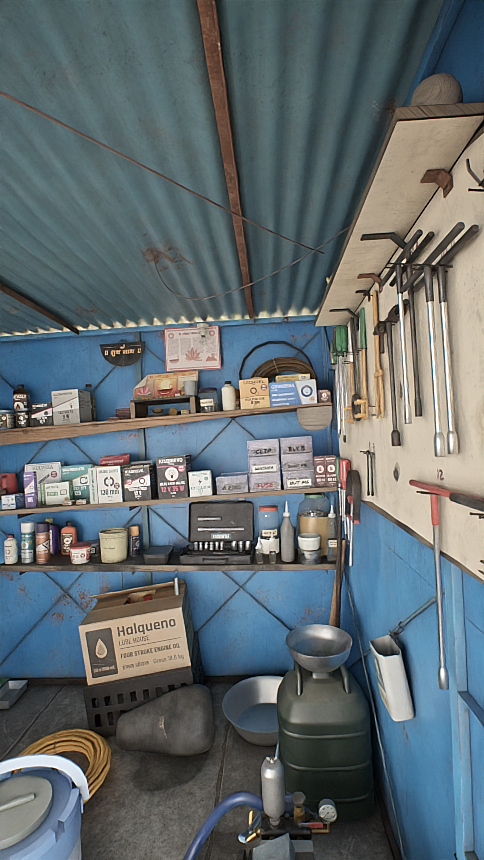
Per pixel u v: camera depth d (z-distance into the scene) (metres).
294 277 1.732
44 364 2.287
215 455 2.224
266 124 0.876
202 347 2.213
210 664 2.202
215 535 2.169
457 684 0.716
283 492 1.895
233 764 1.614
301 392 1.908
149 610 1.862
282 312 2.161
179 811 1.411
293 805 1.178
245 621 2.197
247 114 0.854
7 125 0.849
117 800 1.466
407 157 0.579
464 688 0.715
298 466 1.913
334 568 1.875
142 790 1.507
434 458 0.736
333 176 1.068
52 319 1.980
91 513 2.254
